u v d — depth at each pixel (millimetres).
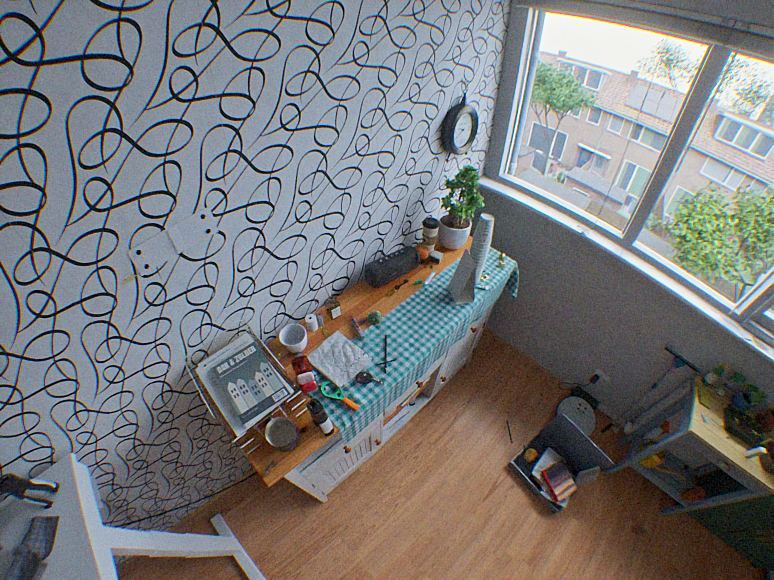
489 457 1692
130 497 938
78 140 389
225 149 657
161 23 378
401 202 1320
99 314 594
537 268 1767
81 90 347
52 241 434
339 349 1114
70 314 529
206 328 908
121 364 704
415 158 1217
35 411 521
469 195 1322
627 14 715
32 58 264
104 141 430
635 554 1138
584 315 1653
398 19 740
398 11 719
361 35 704
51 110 326
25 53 253
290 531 1372
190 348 892
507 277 1443
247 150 704
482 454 1709
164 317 764
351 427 962
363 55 755
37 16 239
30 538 412
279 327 1180
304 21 575
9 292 394
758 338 872
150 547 662
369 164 1057
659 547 1133
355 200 1112
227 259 845
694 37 606
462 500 1515
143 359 762
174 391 914
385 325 1198
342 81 771
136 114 451
